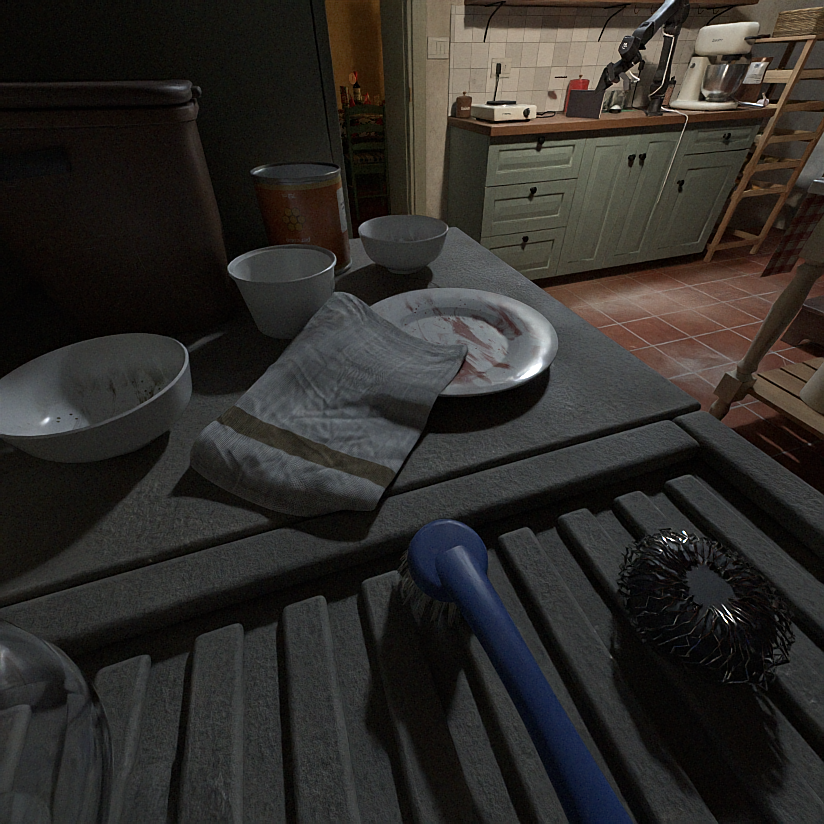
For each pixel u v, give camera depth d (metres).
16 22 0.447
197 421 0.314
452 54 2.072
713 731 0.176
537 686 0.157
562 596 0.219
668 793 0.161
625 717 0.179
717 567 0.199
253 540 0.235
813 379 1.389
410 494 0.259
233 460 0.262
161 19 0.477
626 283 2.673
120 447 0.255
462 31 2.028
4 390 0.269
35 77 0.474
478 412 0.320
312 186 0.457
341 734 0.175
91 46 0.473
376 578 0.228
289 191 0.454
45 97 0.276
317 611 0.214
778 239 3.284
